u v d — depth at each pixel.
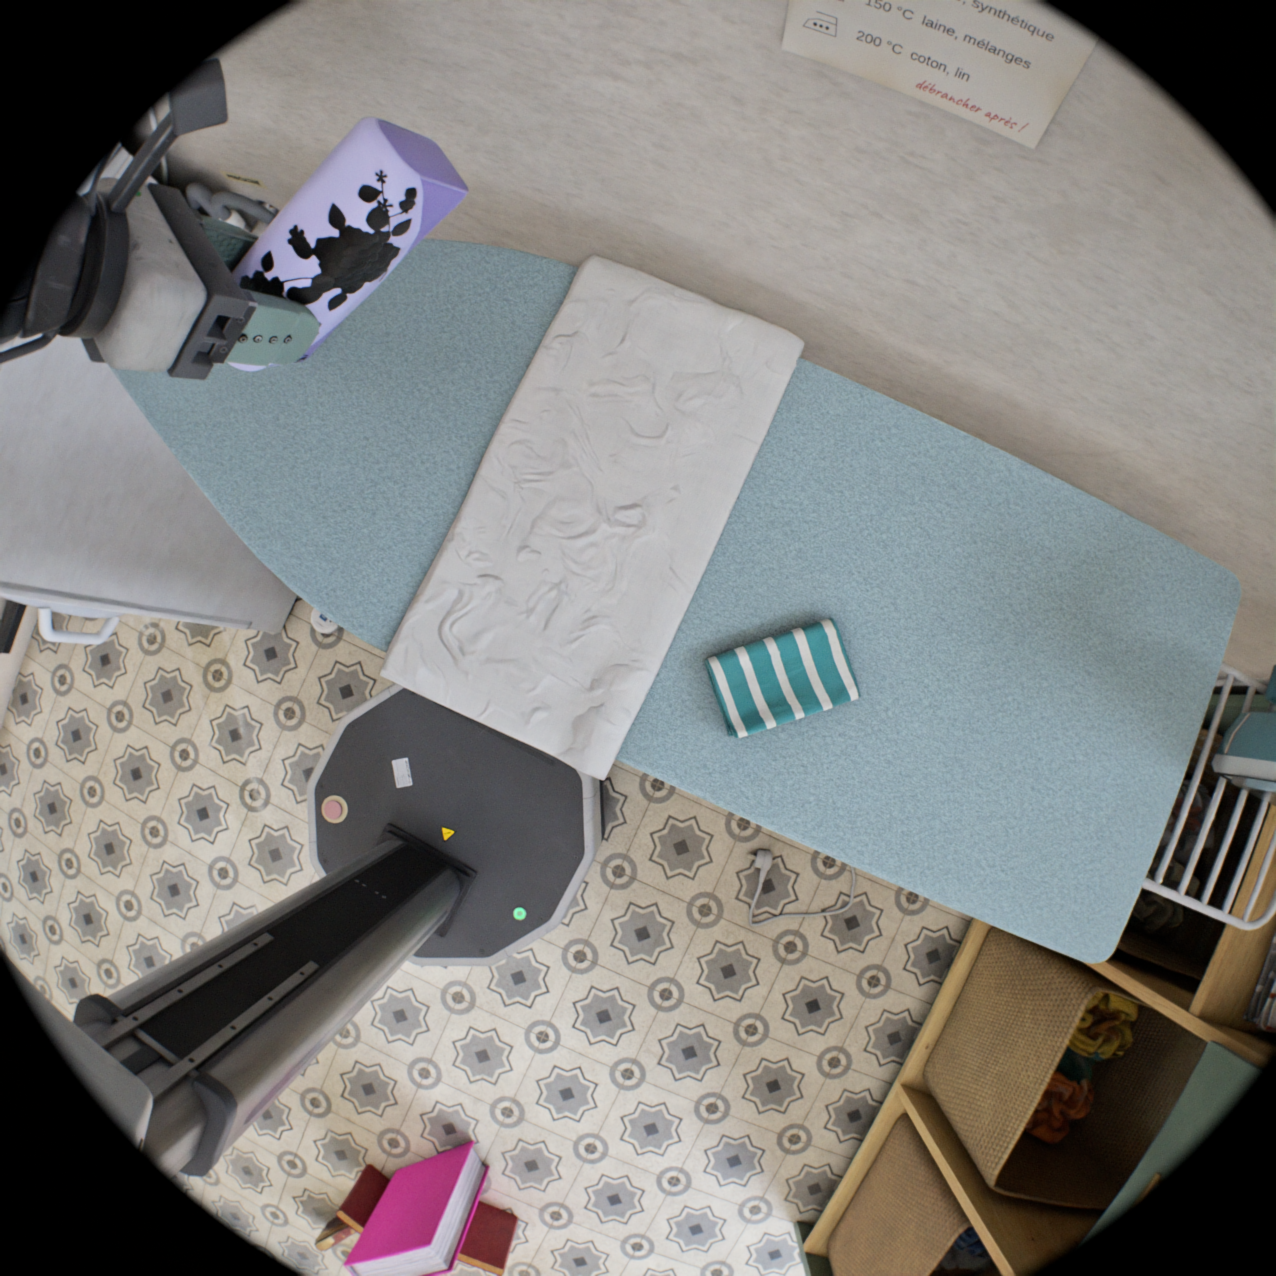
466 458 0.504
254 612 1.238
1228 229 0.283
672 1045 1.308
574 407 0.504
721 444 0.502
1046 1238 0.786
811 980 1.320
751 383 0.506
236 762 1.349
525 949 1.323
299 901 0.744
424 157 0.307
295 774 1.348
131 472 0.822
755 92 0.350
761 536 0.500
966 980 1.217
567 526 0.497
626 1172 1.285
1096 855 0.482
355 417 0.506
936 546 0.500
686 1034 1.310
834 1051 1.308
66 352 0.645
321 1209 1.268
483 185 0.546
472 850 1.082
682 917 1.330
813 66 0.317
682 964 1.322
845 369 0.600
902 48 0.283
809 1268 1.128
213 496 0.501
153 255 0.243
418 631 0.489
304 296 0.325
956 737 0.489
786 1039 1.310
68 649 1.365
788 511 0.502
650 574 0.494
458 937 1.071
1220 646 0.495
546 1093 1.298
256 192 0.708
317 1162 1.279
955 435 0.507
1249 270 0.298
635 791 1.349
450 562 0.493
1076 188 0.316
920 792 0.486
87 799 1.339
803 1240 1.213
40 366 0.617
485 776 1.092
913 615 0.496
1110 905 0.479
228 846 1.334
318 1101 1.291
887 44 0.284
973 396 0.549
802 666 0.481
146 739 1.351
